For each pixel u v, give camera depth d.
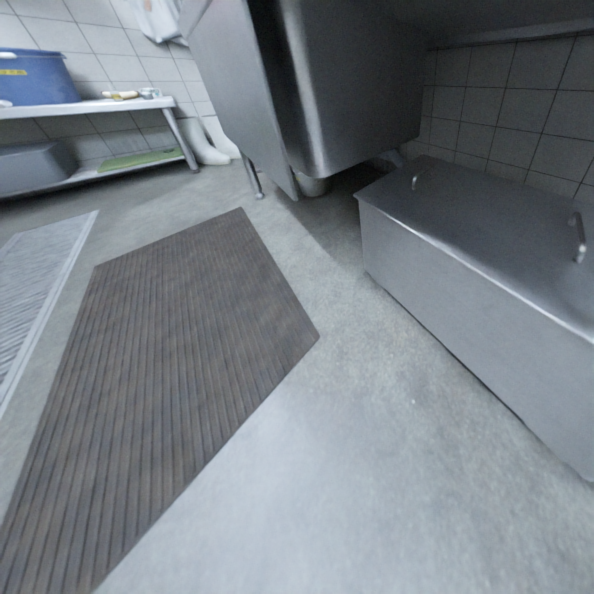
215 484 0.293
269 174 0.460
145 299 0.533
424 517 0.273
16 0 0.846
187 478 0.296
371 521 0.270
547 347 0.254
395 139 0.647
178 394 0.373
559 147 0.617
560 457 0.314
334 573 0.241
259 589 0.233
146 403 0.364
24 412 0.355
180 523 0.268
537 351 0.267
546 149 0.642
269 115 0.313
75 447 0.320
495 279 0.276
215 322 0.483
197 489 0.290
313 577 0.239
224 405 0.361
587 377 0.231
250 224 0.809
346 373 0.405
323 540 0.259
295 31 0.322
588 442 0.259
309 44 0.341
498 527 0.267
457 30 0.609
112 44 1.054
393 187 0.507
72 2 0.941
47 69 0.815
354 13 0.394
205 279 0.587
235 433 0.336
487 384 0.365
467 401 0.371
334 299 0.540
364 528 0.266
